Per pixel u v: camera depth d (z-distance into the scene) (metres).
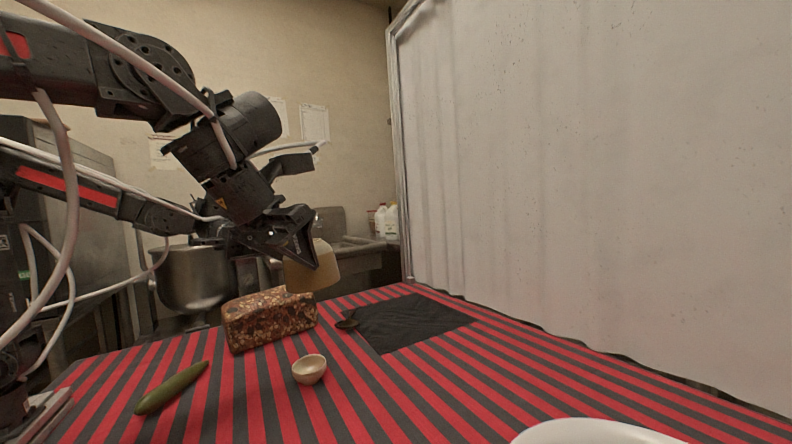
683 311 0.462
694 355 0.457
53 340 0.442
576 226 0.597
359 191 2.147
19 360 0.395
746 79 0.378
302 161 0.349
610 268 0.544
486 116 0.773
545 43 0.599
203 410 0.479
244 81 1.717
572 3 0.556
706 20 0.405
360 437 0.400
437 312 0.828
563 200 0.607
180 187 1.572
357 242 1.797
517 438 0.276
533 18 0.628
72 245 0.234
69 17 0.132
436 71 0.934
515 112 0.690
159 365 0.640
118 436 0.432
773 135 0.363
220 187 0.283
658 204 0.472
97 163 1.214
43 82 0.190
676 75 0.437
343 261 1.415
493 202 0.779
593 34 0.519
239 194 0.292
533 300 0.706
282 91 1.833
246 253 0.450
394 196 2.313
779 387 0.379
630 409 0.412
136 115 0.259
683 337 0.465
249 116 0.295
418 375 0.534
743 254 0.397
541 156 0.640
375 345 0.659
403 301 0.943
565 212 0.607
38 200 0.814
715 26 0.399
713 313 0.434
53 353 0.849
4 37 0.174
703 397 0.423
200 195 1.622
